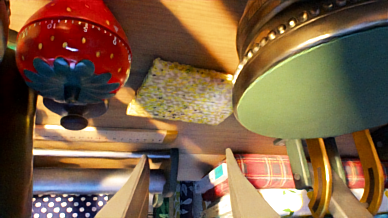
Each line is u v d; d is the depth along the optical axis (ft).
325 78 0.368
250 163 1.548
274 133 0.528
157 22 0.689
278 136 0.543
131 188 0.538
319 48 0.312
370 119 0.499
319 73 0.357
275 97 0.405
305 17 0.328
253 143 1.497
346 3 0.313
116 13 0.656
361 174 1.748
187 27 0.710
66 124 0.888
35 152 1.308
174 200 6.139
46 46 0.458
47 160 1.520
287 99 0.412
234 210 0.551
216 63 0.850
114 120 1.147
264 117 0.463
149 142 1.329
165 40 0.747
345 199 1.169
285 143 1.410
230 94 0.954
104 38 0.490
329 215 1.685
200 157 1.652
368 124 0.519
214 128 1.287
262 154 1.674
